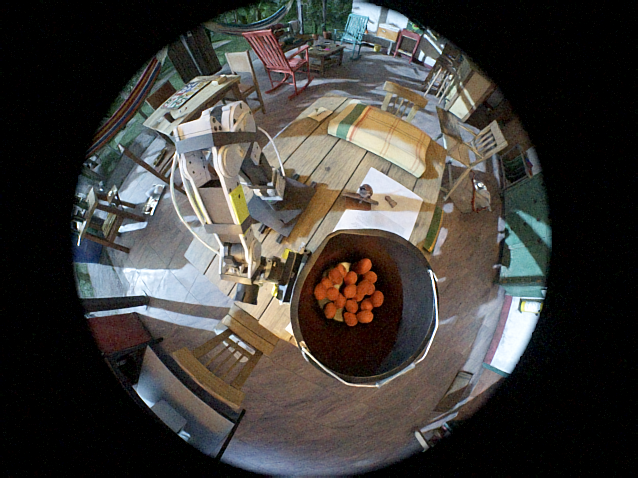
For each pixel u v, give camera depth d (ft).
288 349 3.741
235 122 0.573
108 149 6.860
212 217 0.742
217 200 0.665
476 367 3.137
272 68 5.117
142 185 5.242
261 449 2.693
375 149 2.031
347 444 2.767
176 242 4.509
